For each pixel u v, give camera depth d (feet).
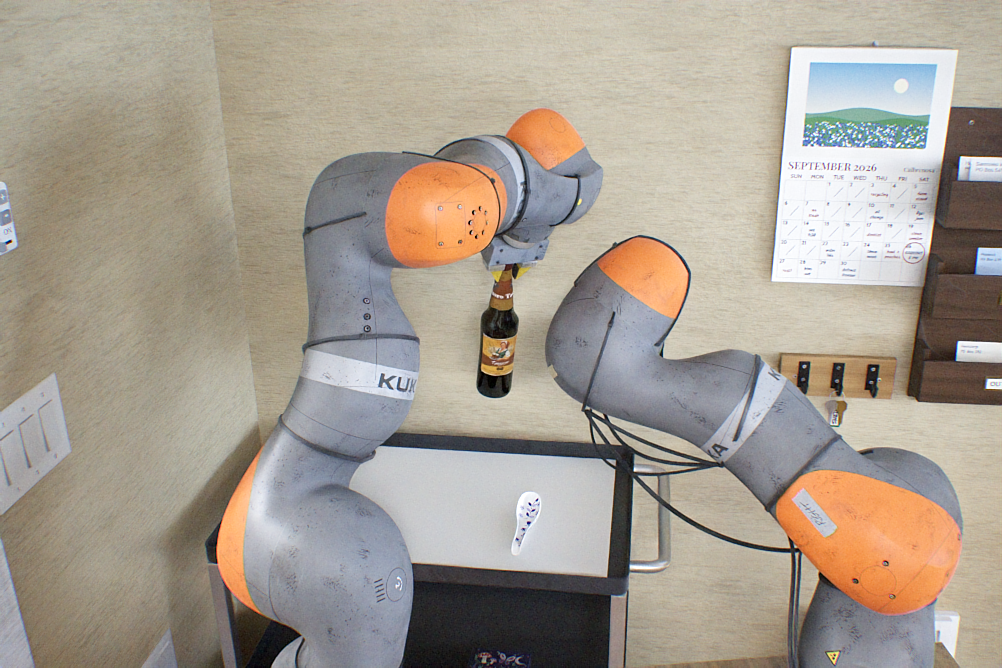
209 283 6.151
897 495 3.632
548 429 6.724
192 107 5.812
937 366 5.889
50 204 4.441
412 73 5.949
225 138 6.278
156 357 5.503
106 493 5.020
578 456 6.573
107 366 4.989
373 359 3.603
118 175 5.018
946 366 5.881
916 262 5.885
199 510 6.126
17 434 4.234
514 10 5.724
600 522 5.827
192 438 5.994
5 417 4.146
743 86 5.695
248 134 6.245
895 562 3.532
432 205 3.567
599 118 5.887
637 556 7.003
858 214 5.830
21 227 4.235
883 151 5.673
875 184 5.750
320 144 6.201
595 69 5.783
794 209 5.876
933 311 5.767
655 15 5.620
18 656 4.229
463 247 3.666
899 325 6.092
